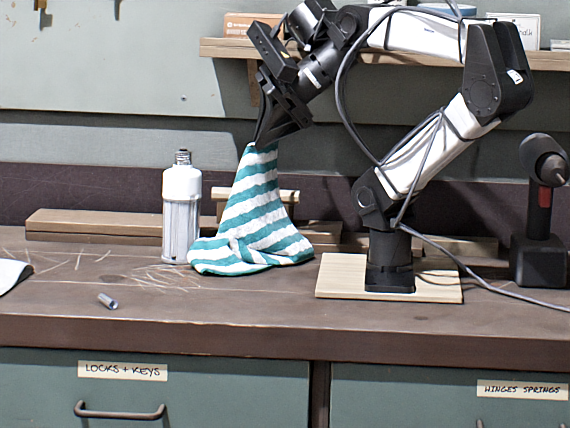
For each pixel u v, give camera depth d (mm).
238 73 2303
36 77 2317
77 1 2305
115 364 1877
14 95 2321
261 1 2292
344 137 2323
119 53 2309
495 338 1840
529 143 2081
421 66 2290
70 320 1861
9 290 1964
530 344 1838
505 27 1952
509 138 2312
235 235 2120
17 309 1879
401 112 2297
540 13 2275
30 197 2347
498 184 2312
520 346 1839
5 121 2344
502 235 2319
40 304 1905
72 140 2342
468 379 1860
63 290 1972
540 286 2061
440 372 1860
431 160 1988
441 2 2280
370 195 2037
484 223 2318
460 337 1841
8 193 2348
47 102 2320
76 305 1906
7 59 2317
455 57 1950
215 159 2335
